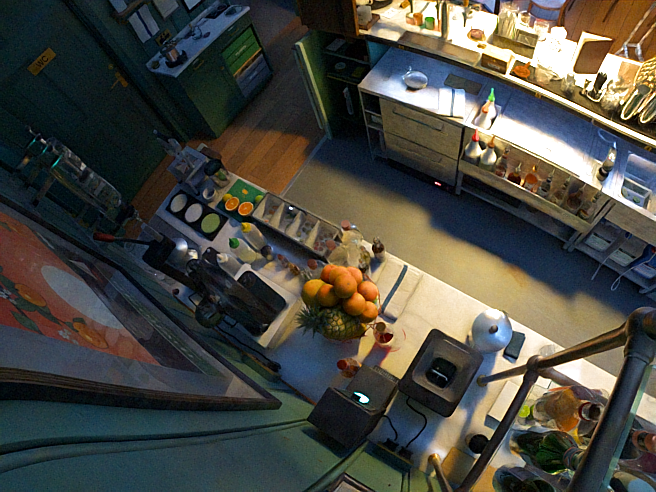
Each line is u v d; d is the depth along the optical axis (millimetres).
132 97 2752
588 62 1530
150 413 450
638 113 1393
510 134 1820
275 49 3719
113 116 2695
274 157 3105
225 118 3228
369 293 1271
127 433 356
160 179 3314
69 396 318
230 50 2874
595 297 2137
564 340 2093
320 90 2575
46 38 1917
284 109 3305
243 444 569
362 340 1453
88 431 302
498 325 1209
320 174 2940
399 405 1328
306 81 2475
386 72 2170
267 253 1679
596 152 1687
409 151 2479
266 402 865
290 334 1520
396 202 2713
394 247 2586
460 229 2535
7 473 202
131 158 3065
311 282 1295
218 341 1409
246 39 3040
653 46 2803
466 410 1267
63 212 1468
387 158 2740
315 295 1263
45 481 213
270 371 1294
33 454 227
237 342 1552
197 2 2609
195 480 360
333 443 953
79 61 2175
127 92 2682
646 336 302
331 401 886
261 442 634
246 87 3277
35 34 1862
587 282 2188
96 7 1995
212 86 2906
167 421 465
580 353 472
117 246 1903
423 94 2048
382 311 1462
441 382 1078
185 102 2918
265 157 3126
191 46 2616
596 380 1177
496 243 2442
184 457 397
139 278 1485
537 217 2291
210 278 1249
